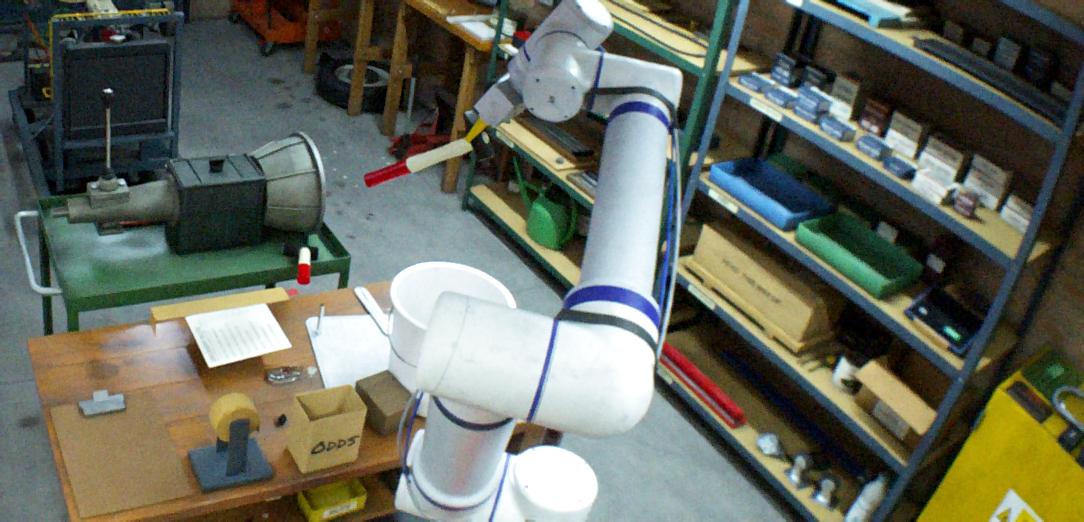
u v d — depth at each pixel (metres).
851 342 2.603
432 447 1.306
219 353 2.055
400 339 1.924
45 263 2.697
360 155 4.789
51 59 3.767
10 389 3.012
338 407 1.857
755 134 3.120
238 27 6.506
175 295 2.288
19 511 2.537
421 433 1.591
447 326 1.059
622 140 1.286
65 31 6.217
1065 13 1.618
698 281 2.961
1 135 4.733
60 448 1.807
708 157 3.046
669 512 2.621
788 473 2.597
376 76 5.435
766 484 2.712
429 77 5.337
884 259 2.445
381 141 4.959
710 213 3.368
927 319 2.116
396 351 1.952
